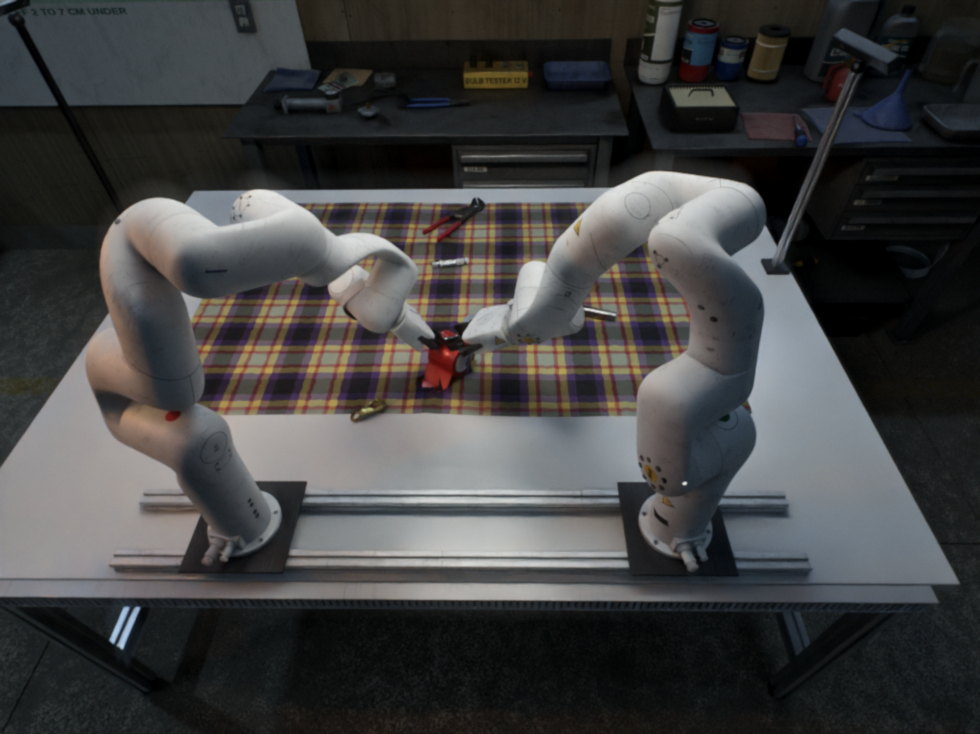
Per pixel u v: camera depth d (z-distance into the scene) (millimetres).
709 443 780
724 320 678
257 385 1323
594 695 1586
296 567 1002
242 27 2216
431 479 1147
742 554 1000
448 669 1636
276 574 1020
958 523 1916
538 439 1210
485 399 1285
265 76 2297
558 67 2260
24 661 1668
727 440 788
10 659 1672
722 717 1546
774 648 1661
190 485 860
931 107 1940
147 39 2266
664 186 774
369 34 2276
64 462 1188
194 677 1632
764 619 1716
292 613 1749
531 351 1384
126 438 833
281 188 2771
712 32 2052
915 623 1702
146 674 1573
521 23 2238
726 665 1632
